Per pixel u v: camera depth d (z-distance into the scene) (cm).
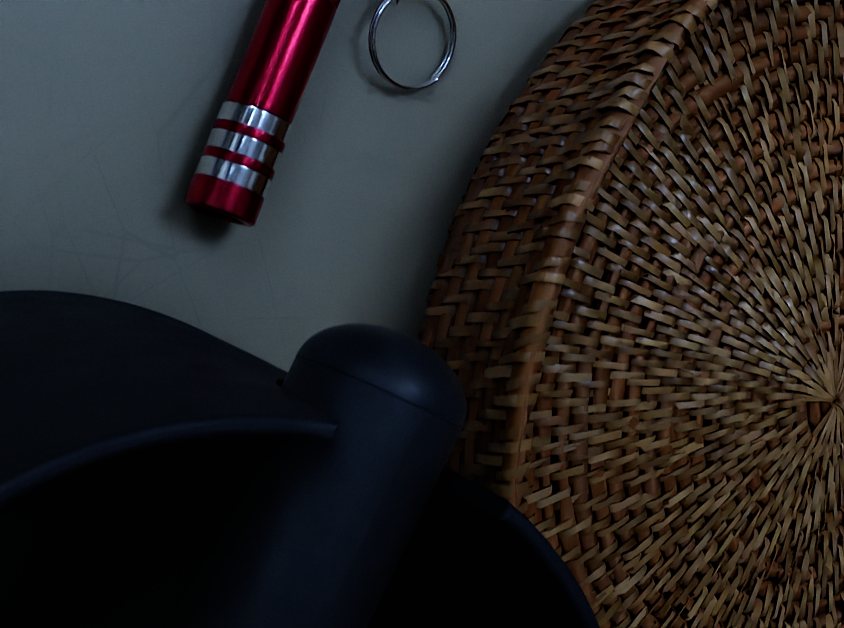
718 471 38.0
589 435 35.3
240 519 20.0
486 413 29.2
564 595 20.8
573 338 34.6
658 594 37.5
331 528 19.6
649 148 35.2
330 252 31.5
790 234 38.3
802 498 39.9
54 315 23.7
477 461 29.6
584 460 35.3
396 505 20.1
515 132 31.7
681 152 35.9
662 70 29.3
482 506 20.5
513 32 33.3
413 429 20.0
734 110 36.9
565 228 28.2
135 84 28.6
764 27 36.8
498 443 28.5
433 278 33.0
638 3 31.9
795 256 38.5
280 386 21.6
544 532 35.0
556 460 35.0
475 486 20.9
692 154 36.0
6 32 27.0
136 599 28.4
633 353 35.9
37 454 17.1
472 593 24.8
